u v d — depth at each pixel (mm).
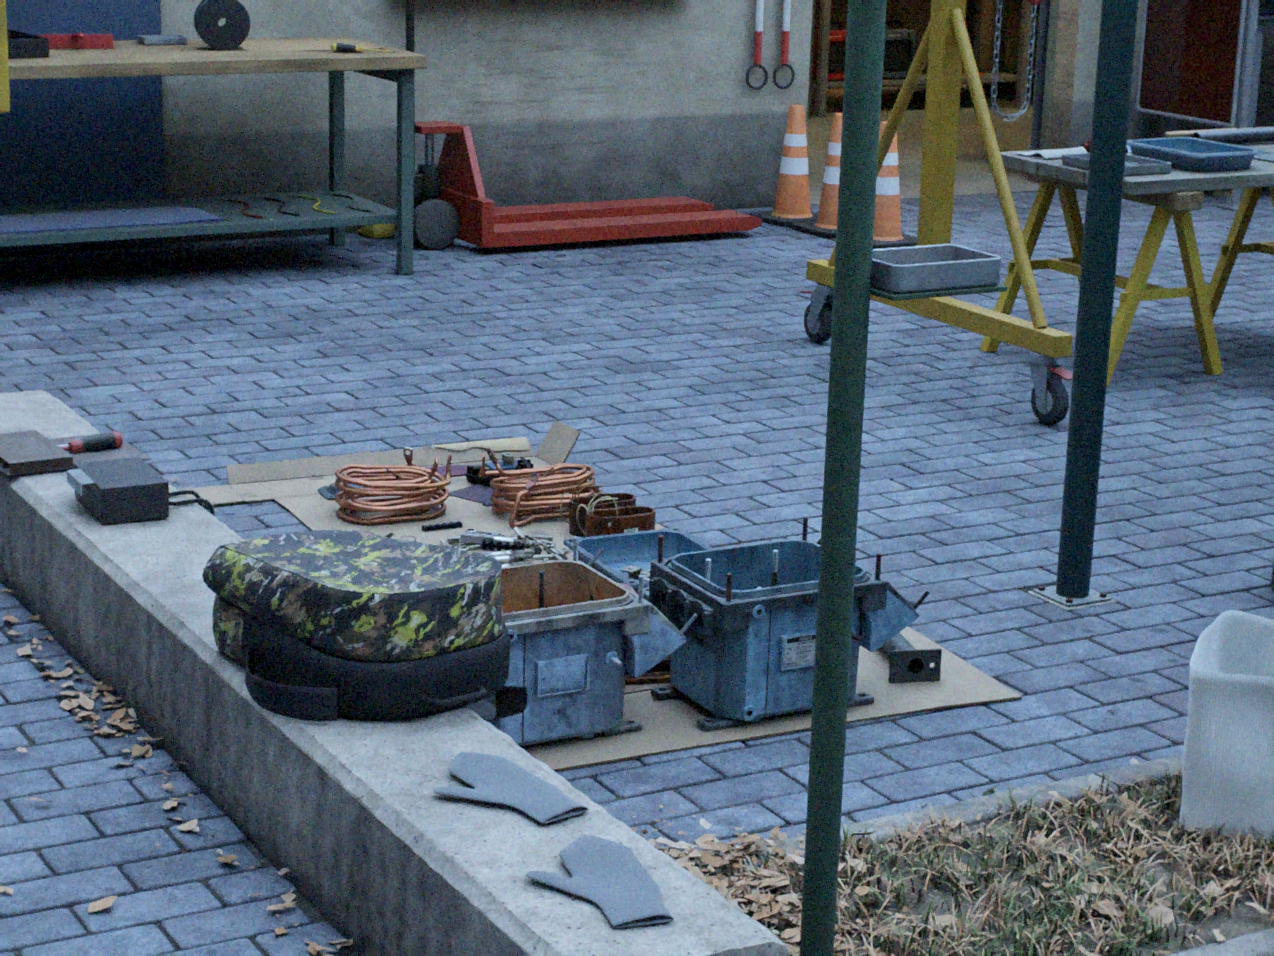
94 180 8544
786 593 4189
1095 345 4859
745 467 5968
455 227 8827
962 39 6625
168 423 6230
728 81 9772
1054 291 8360
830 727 2993
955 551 5322
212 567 3773
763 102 9878
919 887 3568
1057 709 4387
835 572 2940
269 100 8836
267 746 3650
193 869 3625
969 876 3533
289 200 8547
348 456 5801
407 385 6717
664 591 4282
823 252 8990
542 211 9196
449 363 7016
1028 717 4344
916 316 7871
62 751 4058
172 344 7144
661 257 8801
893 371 7068
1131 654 4691
